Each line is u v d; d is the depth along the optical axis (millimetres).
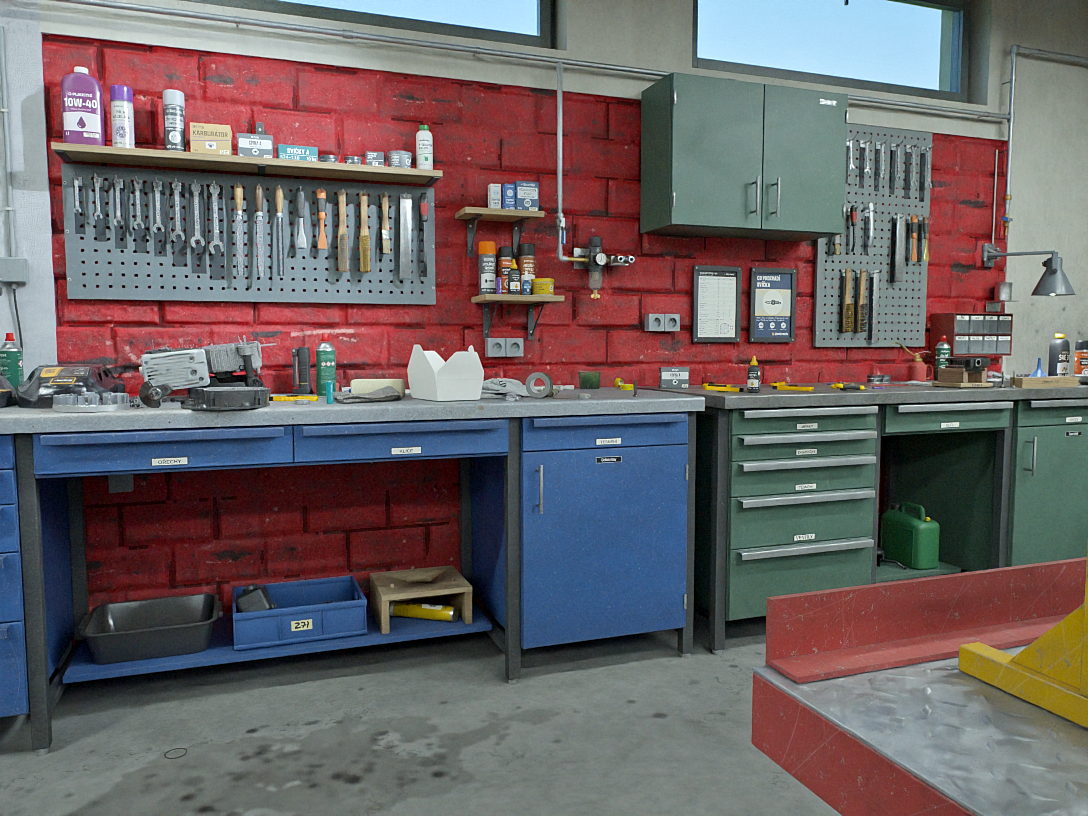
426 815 1862
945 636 839
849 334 3684
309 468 2946
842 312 3661
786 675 752
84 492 2706
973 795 556
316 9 2914
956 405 3027
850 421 2908
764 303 3534
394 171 2807
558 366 3253
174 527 2808
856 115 3633
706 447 2902
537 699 2471
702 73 3357
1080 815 531
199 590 2853
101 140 2544
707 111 3086
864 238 3671
